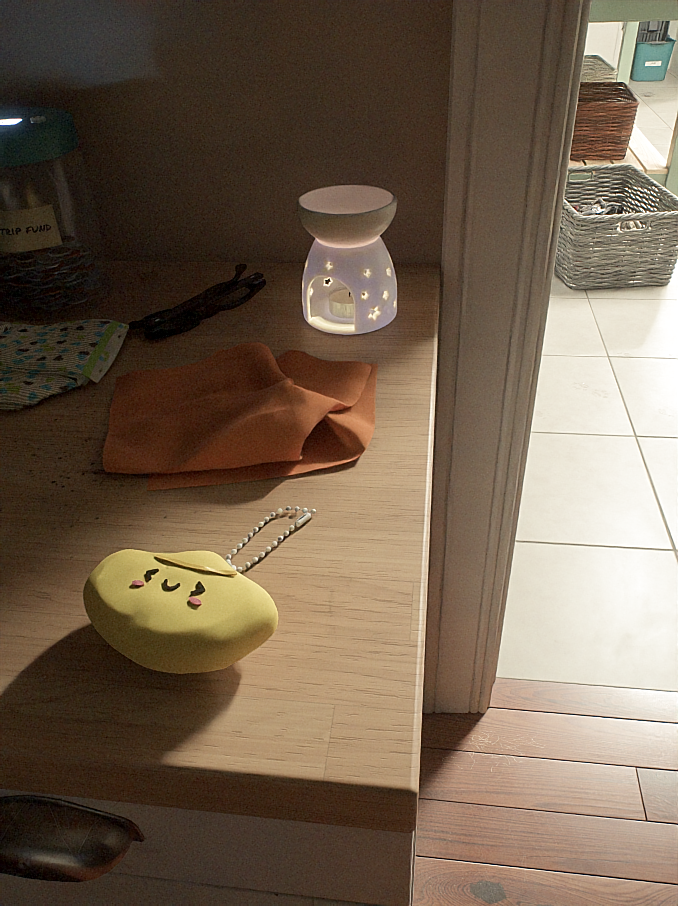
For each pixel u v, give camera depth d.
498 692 1.215
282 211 0.744
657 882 0.970
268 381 0.546
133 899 0.455
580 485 1.643
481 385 0.818
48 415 0.545
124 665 0.357
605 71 3.281
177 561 0.358
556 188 0.688
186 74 0.678
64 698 0.343
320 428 0.514
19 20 0.669
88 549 0.425
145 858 0.417
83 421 0.537
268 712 0.333
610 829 1.027
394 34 0.637
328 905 0.423
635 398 1.923
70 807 0.387
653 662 1.251
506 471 0.889
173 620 0.330
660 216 2.325
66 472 0.487
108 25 0.662
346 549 0.417
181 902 0.448
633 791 1.070
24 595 0.397
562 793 1.072
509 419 0.843
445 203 0.700
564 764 1.108
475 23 0.610
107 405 0.553
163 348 0.625
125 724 0.330
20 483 0.479
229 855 0.400
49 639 0.372
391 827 0.317
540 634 1.309
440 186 0.710
